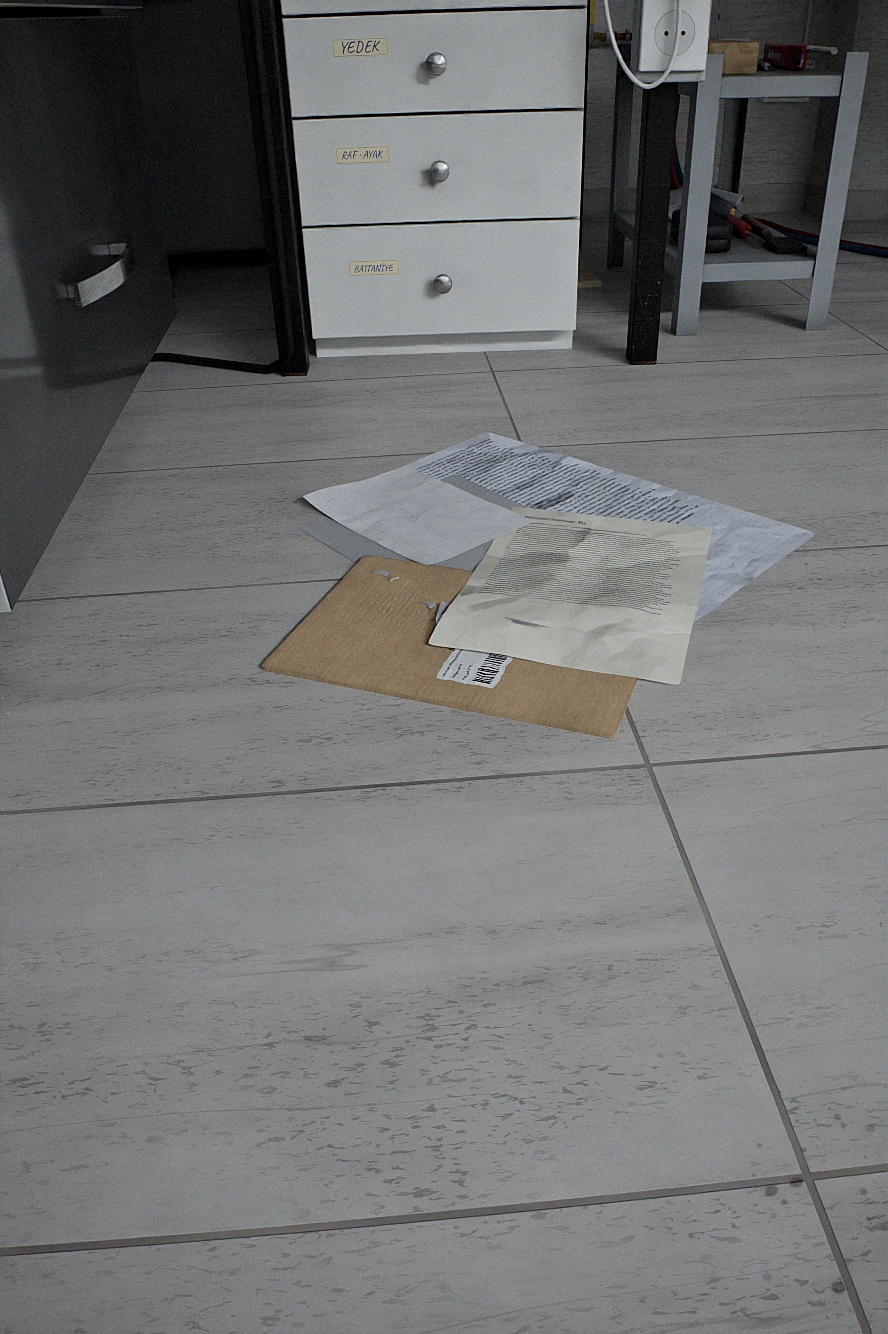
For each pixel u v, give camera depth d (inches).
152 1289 16.93
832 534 39.97
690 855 25.33
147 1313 16.60
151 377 59.63
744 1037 20.83
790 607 35.33
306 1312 16.58
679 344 62.21
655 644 33.29
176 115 74.25
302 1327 16.38
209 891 24.75
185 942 23.41
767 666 32.29
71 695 32.02
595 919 23.66
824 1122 19.17
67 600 37.21
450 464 46.86
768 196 99.27
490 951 22.96
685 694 31.13
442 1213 17.95
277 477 46.29
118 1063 20.72
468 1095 19.92
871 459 46.28
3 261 31.31
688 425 50.44
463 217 55.79
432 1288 16.86
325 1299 16.75
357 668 32.59
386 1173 18.61
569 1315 16.43
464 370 58.87
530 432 50.16
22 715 31.17
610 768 28.27
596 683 31.51
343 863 25.44
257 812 27.14
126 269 41.28
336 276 57.42
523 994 21.93
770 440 48.51
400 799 27.42
